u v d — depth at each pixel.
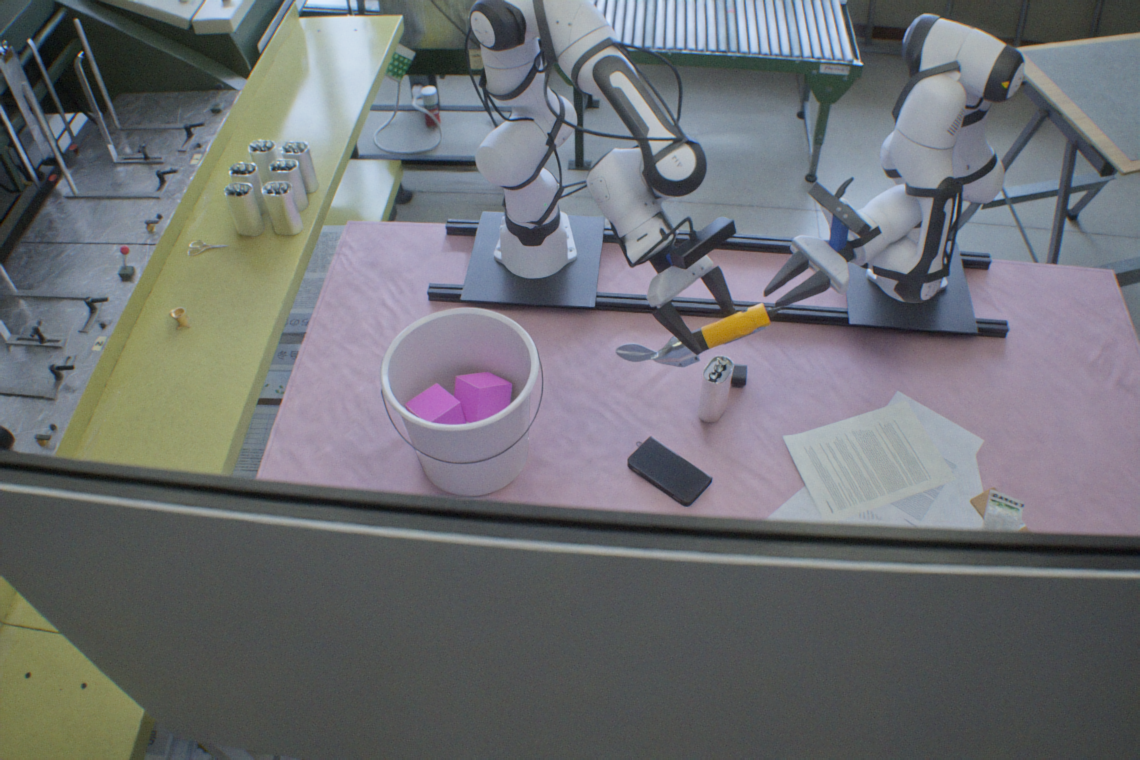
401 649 1.042
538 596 0.894
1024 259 3.236
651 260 1.615
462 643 1.006
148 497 0.858
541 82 1.806
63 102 2.622
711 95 3.871
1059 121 2.551
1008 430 1.886
